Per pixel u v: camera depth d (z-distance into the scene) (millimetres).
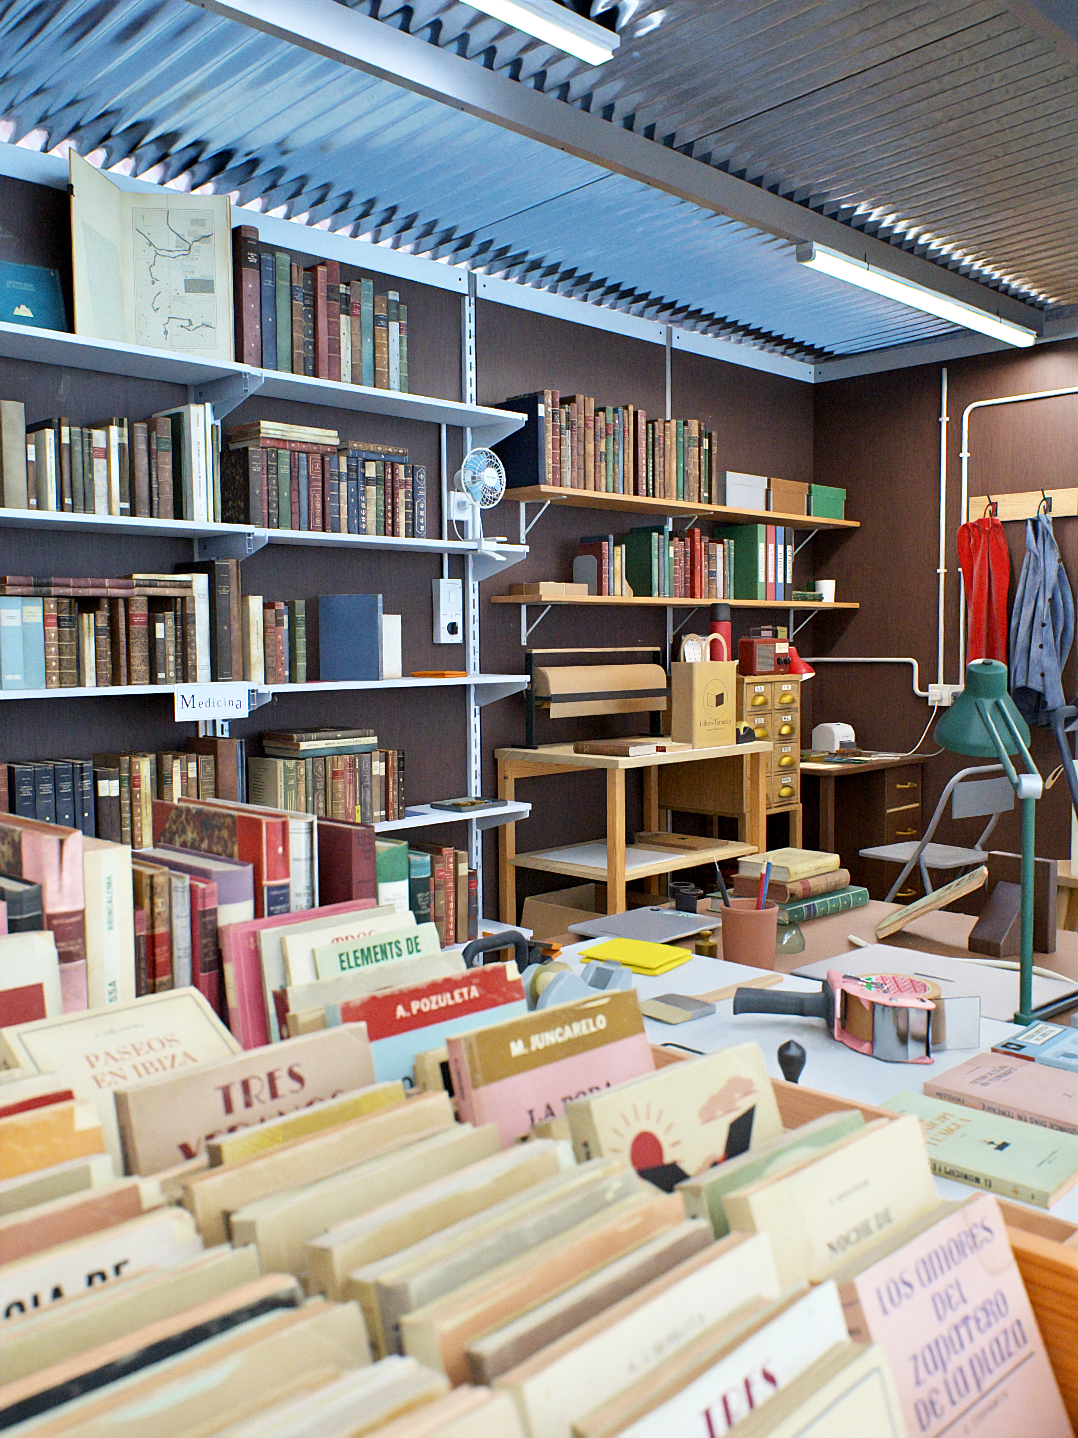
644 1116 607
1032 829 1407
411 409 3573
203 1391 395
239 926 1000
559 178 3214
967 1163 991
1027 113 2946
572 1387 412
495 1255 469
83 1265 475
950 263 4053
